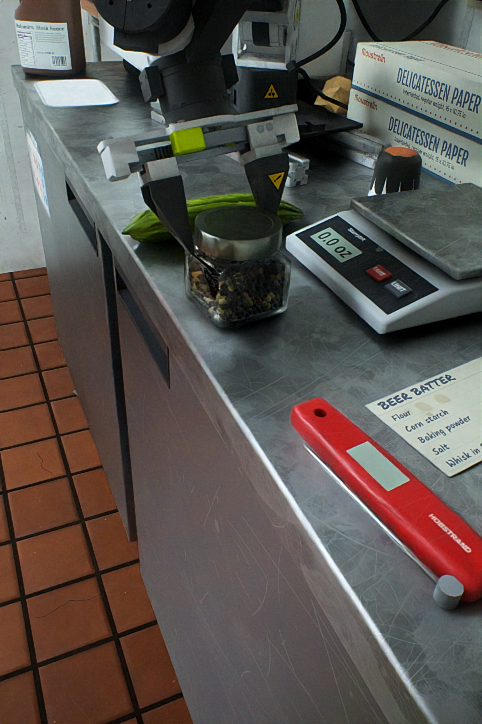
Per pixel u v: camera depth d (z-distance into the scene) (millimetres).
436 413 417
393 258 534
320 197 736
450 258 501
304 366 458
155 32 407
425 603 302
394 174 646
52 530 1394
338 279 531
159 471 729
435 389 438
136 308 702
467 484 368
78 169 782
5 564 1316
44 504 1451
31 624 1209
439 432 402
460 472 376
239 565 499
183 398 554
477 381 448
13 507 1441
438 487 365
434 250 512
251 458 397
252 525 446
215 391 438
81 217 901
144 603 1255
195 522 611
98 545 1364
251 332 492
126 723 1069
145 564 1003
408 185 652
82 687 1115
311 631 382
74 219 937
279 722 487
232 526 494
